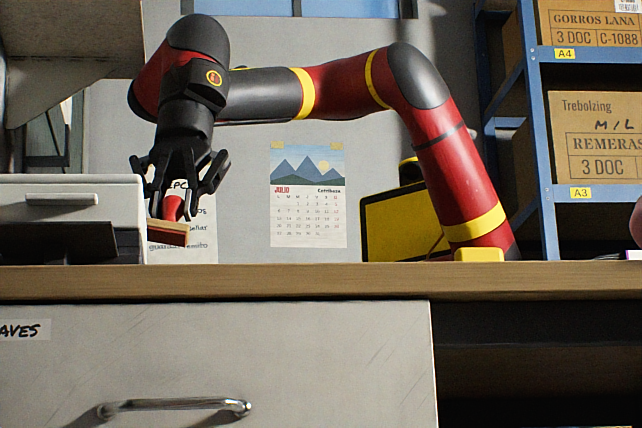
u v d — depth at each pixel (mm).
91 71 1686
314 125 3252
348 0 3489
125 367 951
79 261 1132
